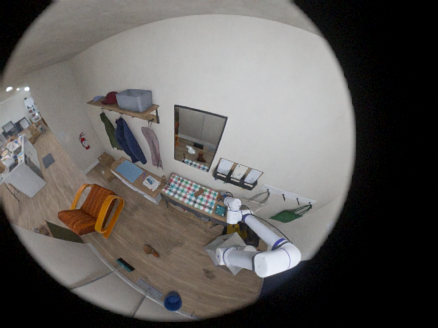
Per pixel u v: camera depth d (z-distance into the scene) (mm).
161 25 554
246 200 1068
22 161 1347
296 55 314
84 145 2047
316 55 243
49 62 864
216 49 524
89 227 1082
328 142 390
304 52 278
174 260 1160
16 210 1116
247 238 1218
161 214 1742
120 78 1014
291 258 212
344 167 336
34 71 863
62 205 1616
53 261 391
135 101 813
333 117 316
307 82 347
